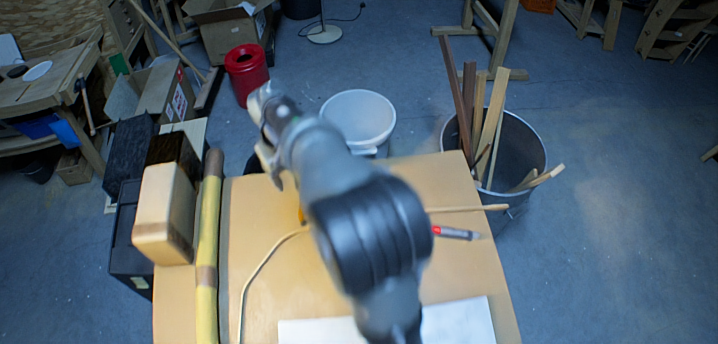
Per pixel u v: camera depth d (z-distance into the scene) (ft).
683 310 4.500
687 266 4.995
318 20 9.589
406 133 7.077
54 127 4.536
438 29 8.933
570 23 10.146
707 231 5.428
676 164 6.597
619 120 7.421
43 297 4.773
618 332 4.472
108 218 5.951
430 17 9.667
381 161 2.999
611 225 5.747
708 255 5.098
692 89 8.655
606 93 8.008
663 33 8.752
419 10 9.901
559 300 5.020
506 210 4.453
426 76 8.084
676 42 9.108
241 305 2.262
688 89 8.638
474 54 8.633
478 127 5.081
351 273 0.712
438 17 9.679
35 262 5.196
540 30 9.594
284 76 8.150
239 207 2.756
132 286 3.183
